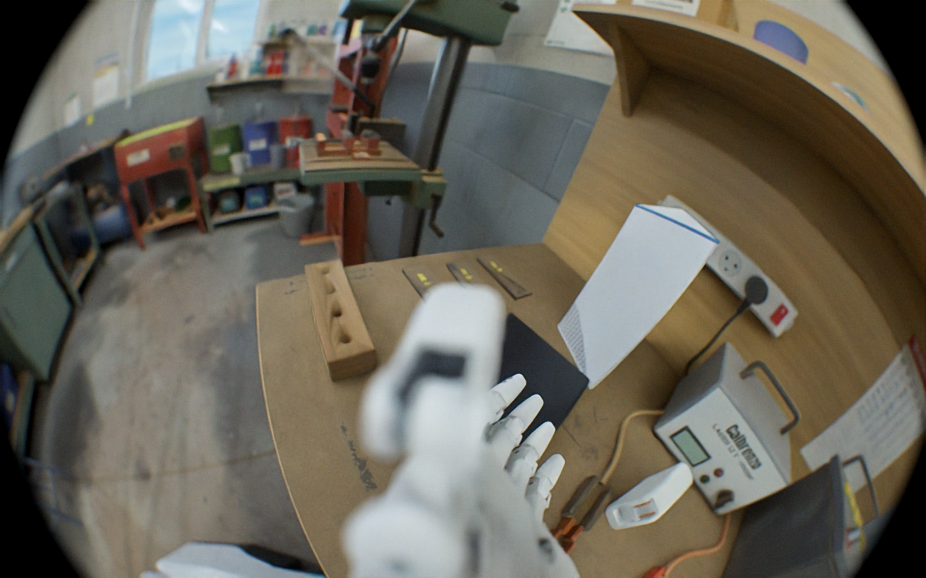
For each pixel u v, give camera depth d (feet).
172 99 2.769
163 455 1.594
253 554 1.214
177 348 2.762
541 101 1.723
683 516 0.609
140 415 1.695
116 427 1.264
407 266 1.340
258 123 4.477
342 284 0.943
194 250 4.359
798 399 0.594
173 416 2.055
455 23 1.294
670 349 1.311
